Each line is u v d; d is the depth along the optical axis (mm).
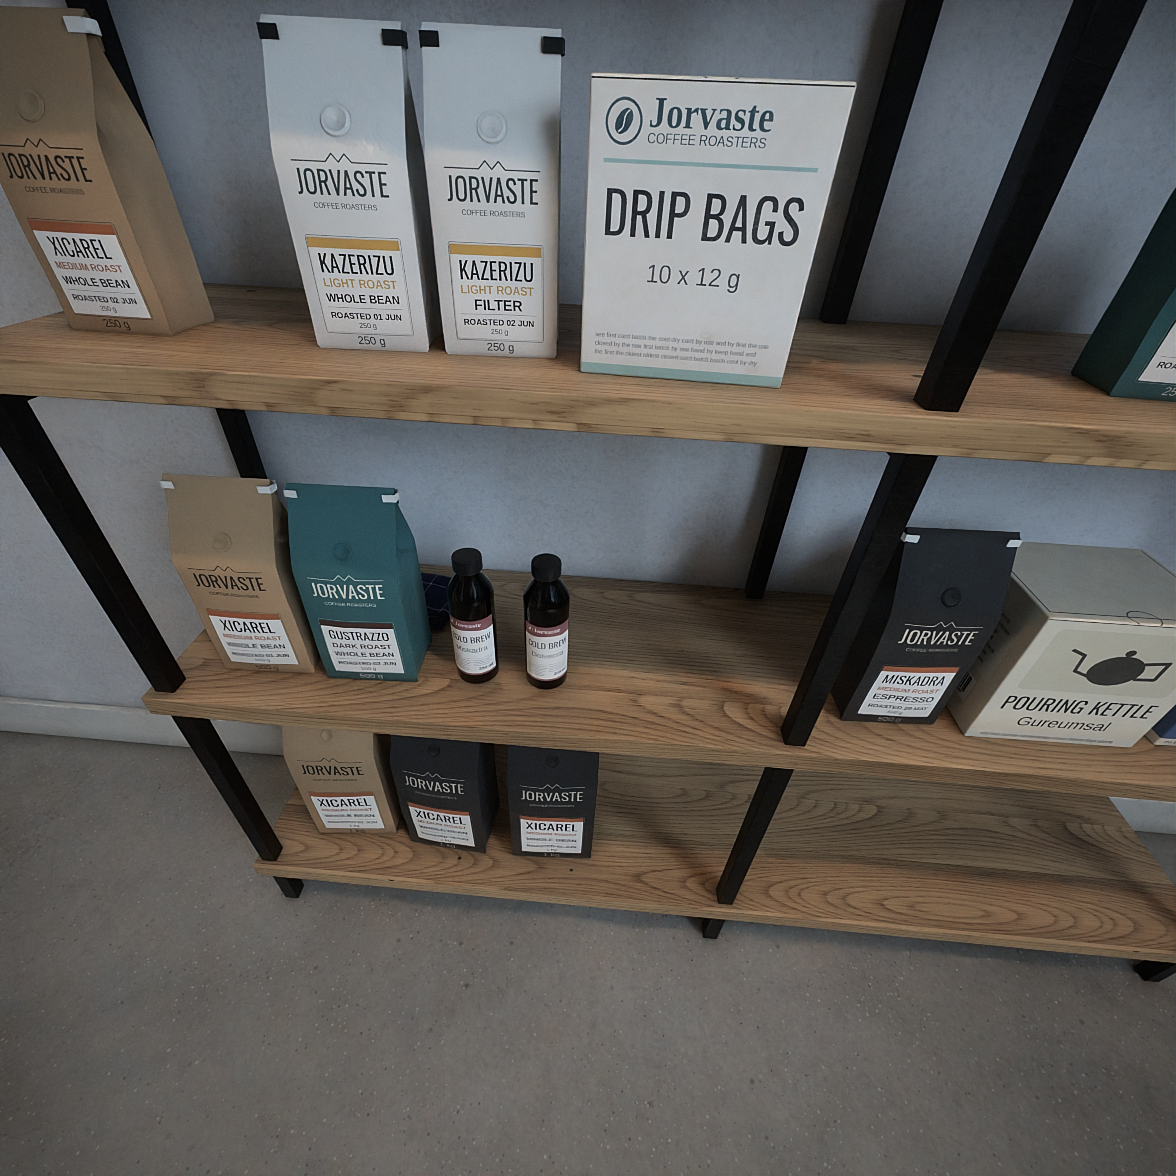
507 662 749
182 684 697
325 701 684
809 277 636
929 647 605
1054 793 1106
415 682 714
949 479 770
